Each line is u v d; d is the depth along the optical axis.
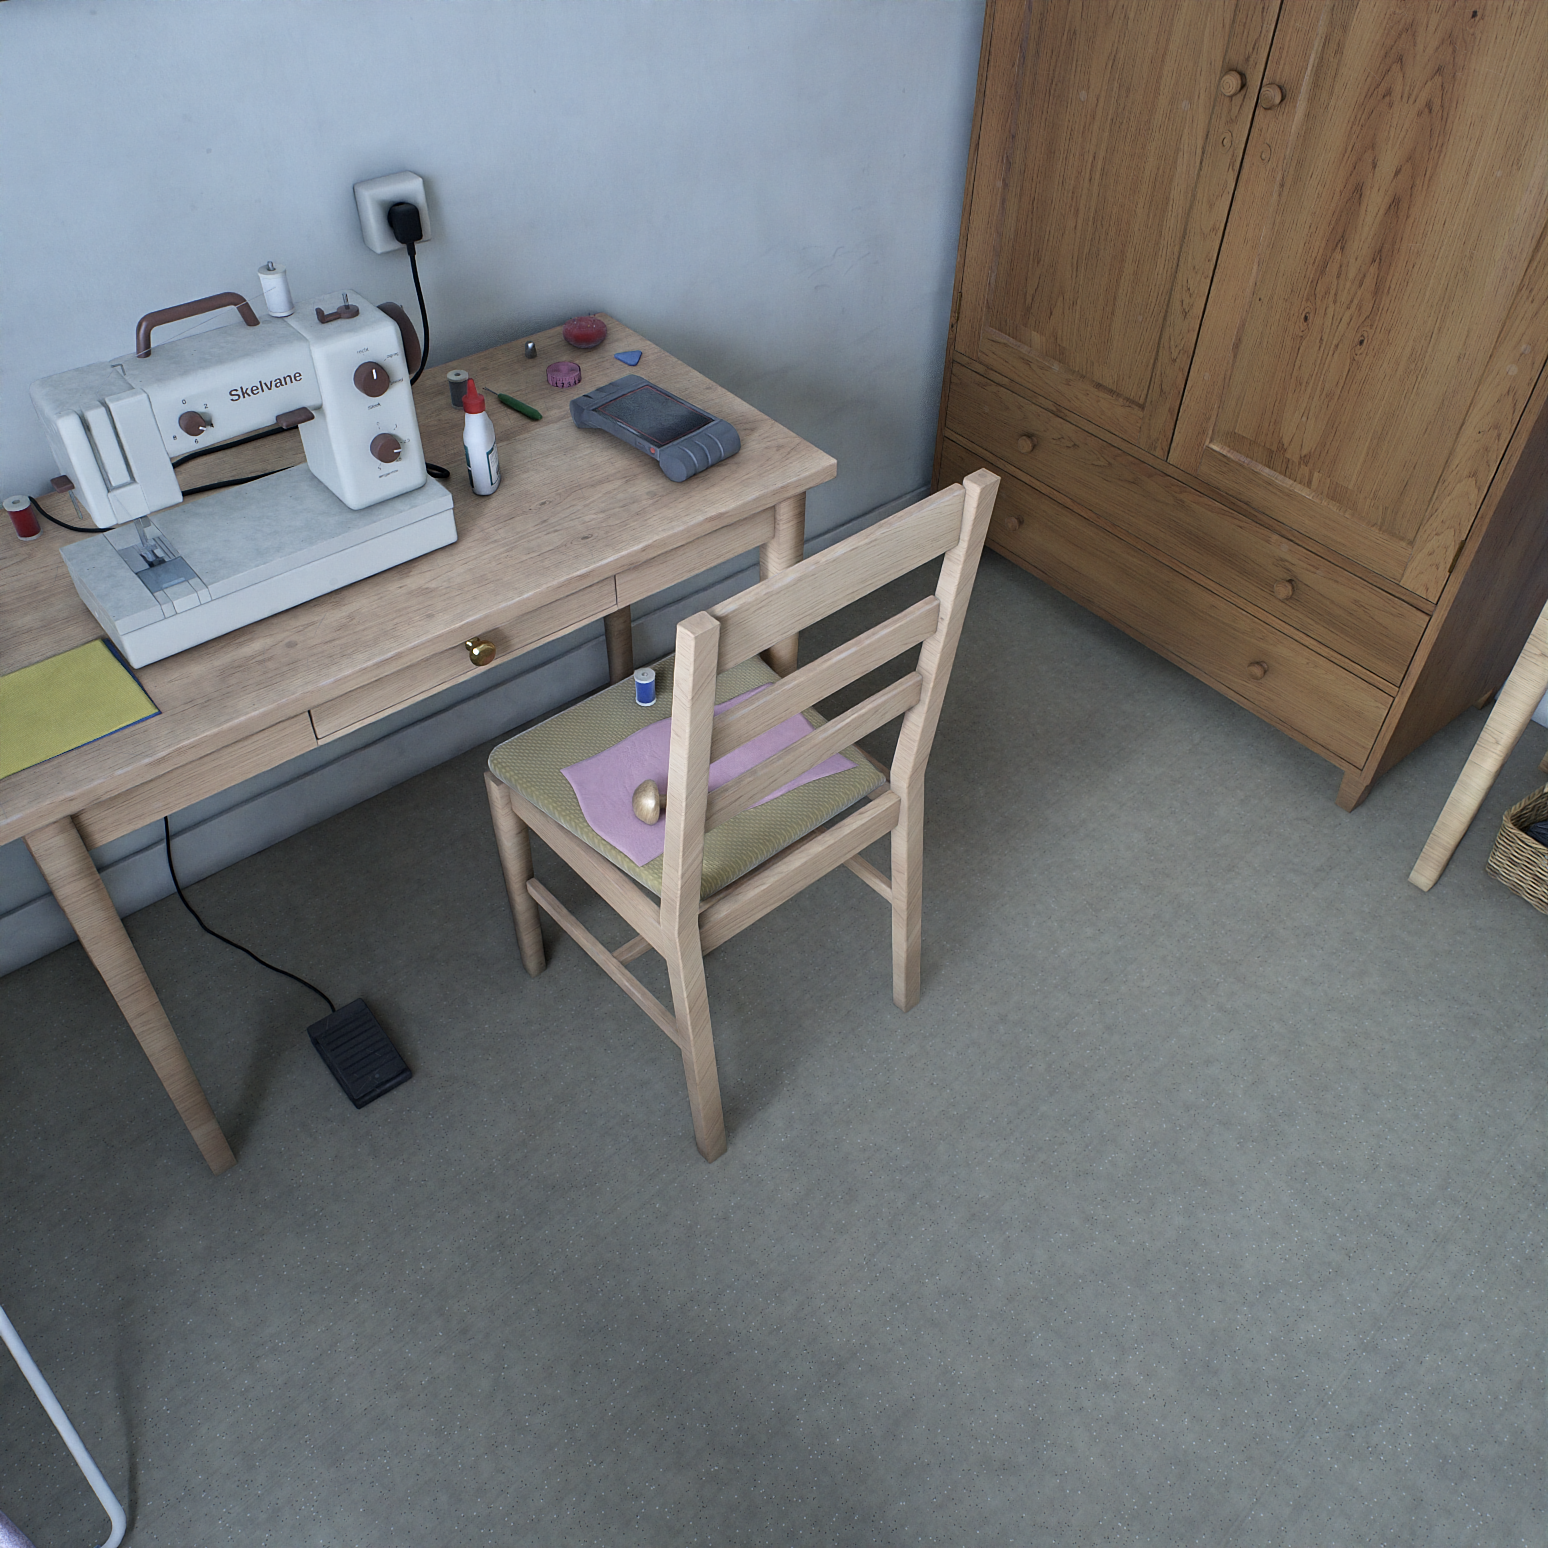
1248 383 2.175
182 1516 1.545
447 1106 1.937
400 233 1.778
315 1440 1.607
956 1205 1.843
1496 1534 1.561
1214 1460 1.612
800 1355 1.692
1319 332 2.040
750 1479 1.586
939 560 2.936
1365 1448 1.626
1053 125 2.250
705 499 1.733
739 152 2.140
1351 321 1.993
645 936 1.682
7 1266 1.752
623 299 2.151
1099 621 2.792
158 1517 1.543
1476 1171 1.897
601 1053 2.007
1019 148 2.330
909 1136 1.918
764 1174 1.870
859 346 2.569
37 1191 1.828
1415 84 1.779
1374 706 2.258
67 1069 1.967
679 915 1.557
